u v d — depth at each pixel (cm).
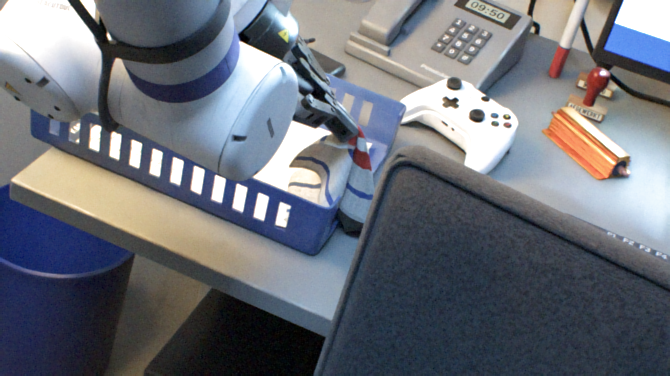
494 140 128.5
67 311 171.4
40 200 109.7
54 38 84.0
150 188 113.6
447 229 84.6
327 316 103.3
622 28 132.2
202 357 149.6
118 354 197.0
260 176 118.8
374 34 144.3
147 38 71.2
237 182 108.5
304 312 103.9
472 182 82.9
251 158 83.4
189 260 106.1
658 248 124.9
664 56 132.3
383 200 87.2
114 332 186.2
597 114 145.6
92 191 111.1
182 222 110.2
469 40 147.4
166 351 149.1
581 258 80.5
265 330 156.6
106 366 191.3
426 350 89.4
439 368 89.6
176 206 112.1
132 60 74.0
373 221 88.3
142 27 70.0
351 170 110.1
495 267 84.0
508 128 130.0
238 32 95.1
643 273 78.8
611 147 134.9
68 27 84.0
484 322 86.4
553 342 83.8
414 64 143.9
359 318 91.5
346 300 92.5
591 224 122.9
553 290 82.2
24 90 87.7
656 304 78.6
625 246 80.1
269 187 107.2
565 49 151.6
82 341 177.8
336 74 139.5
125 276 176.7
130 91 82.6
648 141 145.3
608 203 130.5
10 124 190.0
